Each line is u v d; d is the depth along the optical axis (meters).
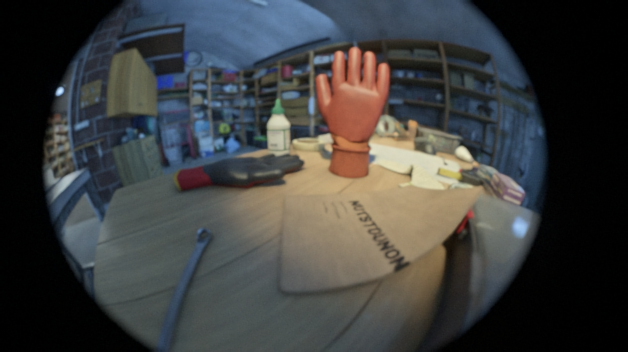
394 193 0.205
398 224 0.130
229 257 0.112
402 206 0.164
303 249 0.122
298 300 0.075
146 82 1.280
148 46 0.895
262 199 0.213
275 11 1.436
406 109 1.979
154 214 0.151
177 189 0.228
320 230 0.147
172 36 0.951
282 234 0.142
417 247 0.088
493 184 0.132
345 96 0.252
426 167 0.332
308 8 1.296
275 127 0.392
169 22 1.030
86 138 0.509
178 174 0.225
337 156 0.285
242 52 2.823
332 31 1.735
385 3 0.789
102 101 0.571
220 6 1.120
